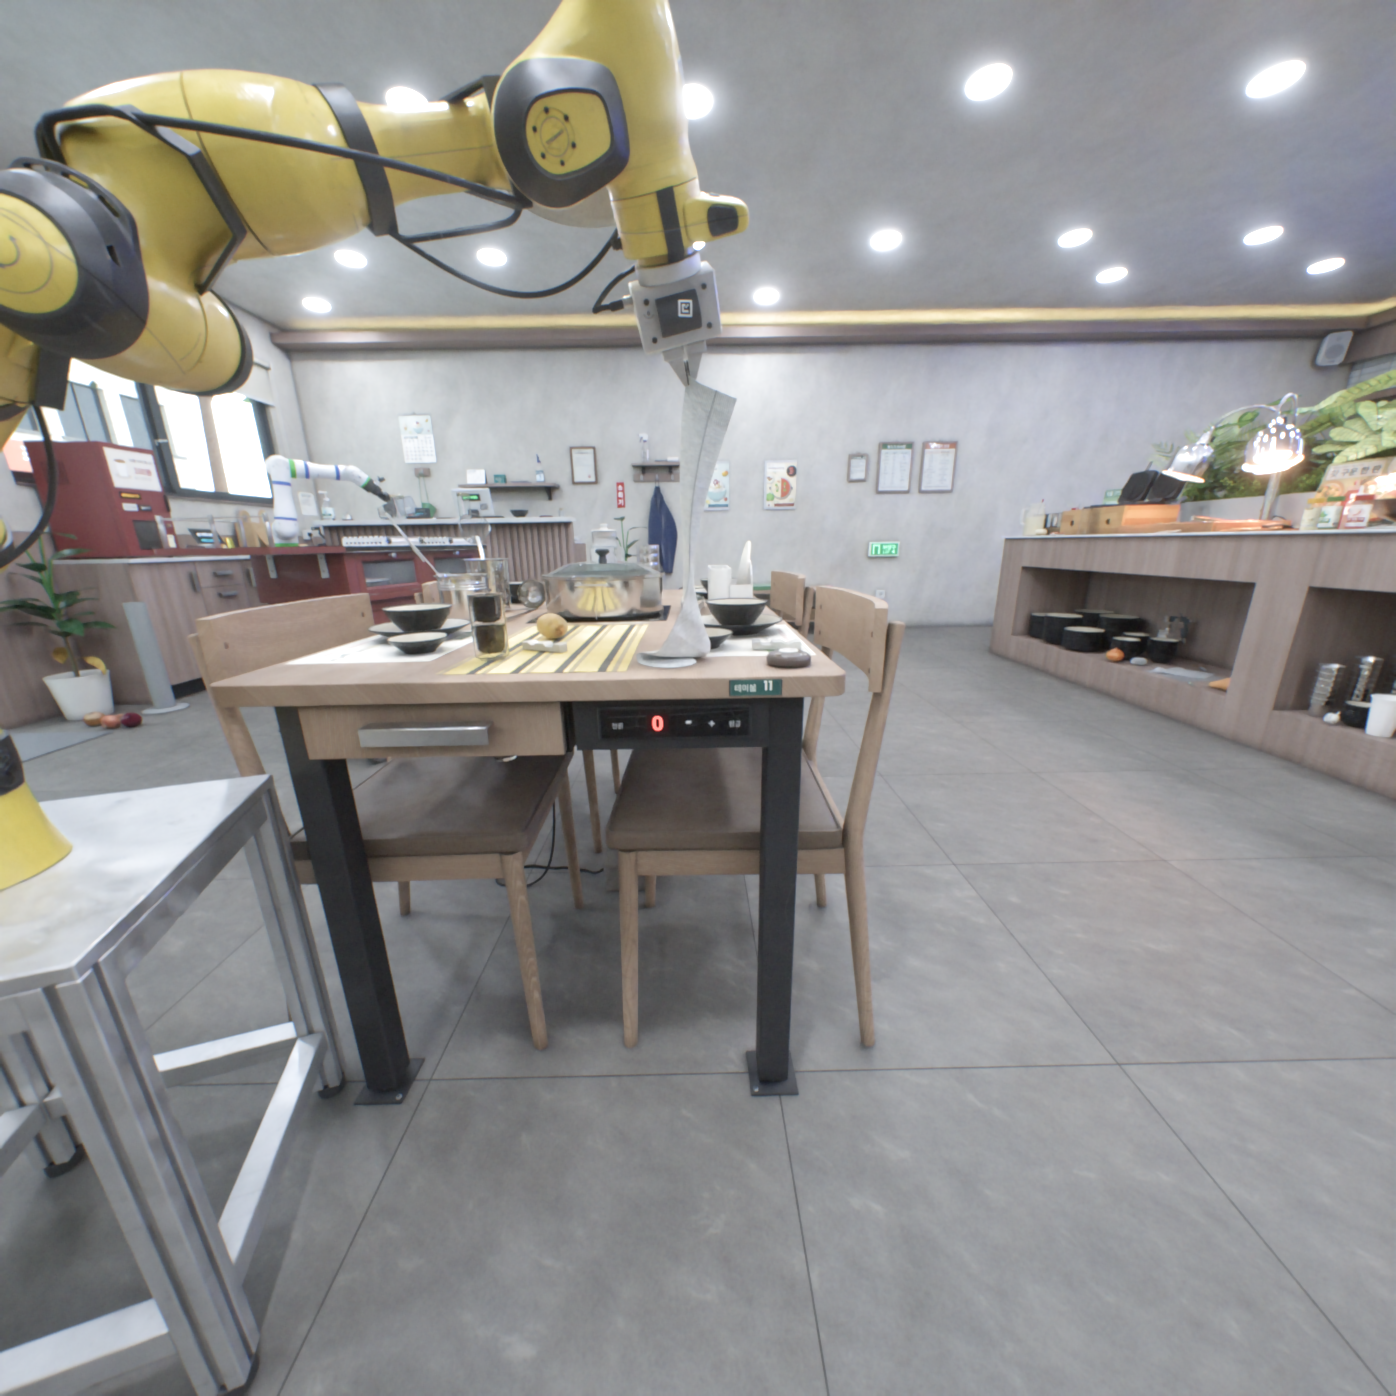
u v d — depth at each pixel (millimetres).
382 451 5053
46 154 396
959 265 3818
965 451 5111
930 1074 917
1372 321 4641
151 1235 502
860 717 2769
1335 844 1575
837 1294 651
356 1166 794
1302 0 1957
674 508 5223
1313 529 2109
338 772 762
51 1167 782
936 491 5190
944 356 4887
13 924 469
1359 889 1375
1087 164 2802
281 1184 773
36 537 524
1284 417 2460
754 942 1226
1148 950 1184
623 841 851
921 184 2939
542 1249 697
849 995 1079
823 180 2894
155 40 2040
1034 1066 928
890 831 1683
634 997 947
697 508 684
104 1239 715
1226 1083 894
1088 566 3224
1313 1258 677
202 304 462
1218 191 3040
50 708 2983
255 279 3857
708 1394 577
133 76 2193
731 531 5289
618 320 4664
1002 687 3283
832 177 2871
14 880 525
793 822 763
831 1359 600
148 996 1104
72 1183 779
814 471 5145
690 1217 728
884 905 1343
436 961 1185
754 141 2604
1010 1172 774
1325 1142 806
